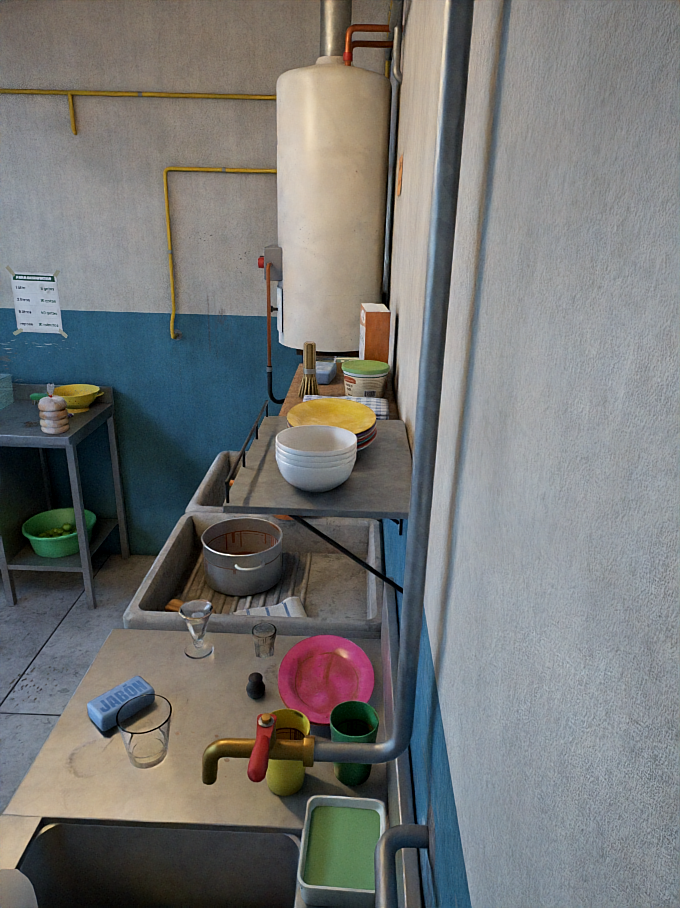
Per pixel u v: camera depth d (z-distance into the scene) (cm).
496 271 45.8
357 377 144.4
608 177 25.5
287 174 186.0
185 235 285.6
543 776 31.1
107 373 309.4
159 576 163.9
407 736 71.1
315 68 172.7
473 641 49.4
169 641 138.2
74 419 287.1
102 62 262.4
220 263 289.5
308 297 193.7
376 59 259.1
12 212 284.3
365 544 196.1
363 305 160.4
